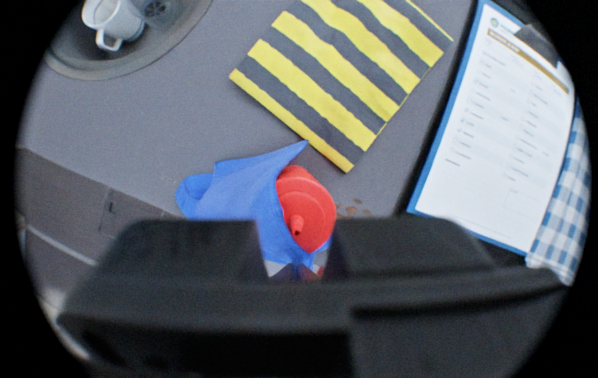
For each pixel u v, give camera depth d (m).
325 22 0.296
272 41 0.290
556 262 0.340
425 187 0.313
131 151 0.308
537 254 0.329
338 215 0.330
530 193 0.325
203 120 0.308
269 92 0.296
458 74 0.302
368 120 0.313
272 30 0.291
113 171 0.310
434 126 0.320
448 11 0.304
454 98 0.305
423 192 0.313
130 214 1.221
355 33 0.296
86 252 1.232
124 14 0.349
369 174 0.326
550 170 0.323
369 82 0.307
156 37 0.416
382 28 0.299
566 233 0.337
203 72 0.301
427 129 0.321
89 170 0.308
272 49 0.289
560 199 0.319
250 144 0.314
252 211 0.161
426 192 0.314
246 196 0.181
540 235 0.330
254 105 0.309
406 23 0.296
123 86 0.297
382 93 0.309
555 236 0.334
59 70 0.287
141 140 0.307
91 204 1.203
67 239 1.219
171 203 0.319
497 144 0.314
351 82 0.304
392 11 0.296
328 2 0.293
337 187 0.326
